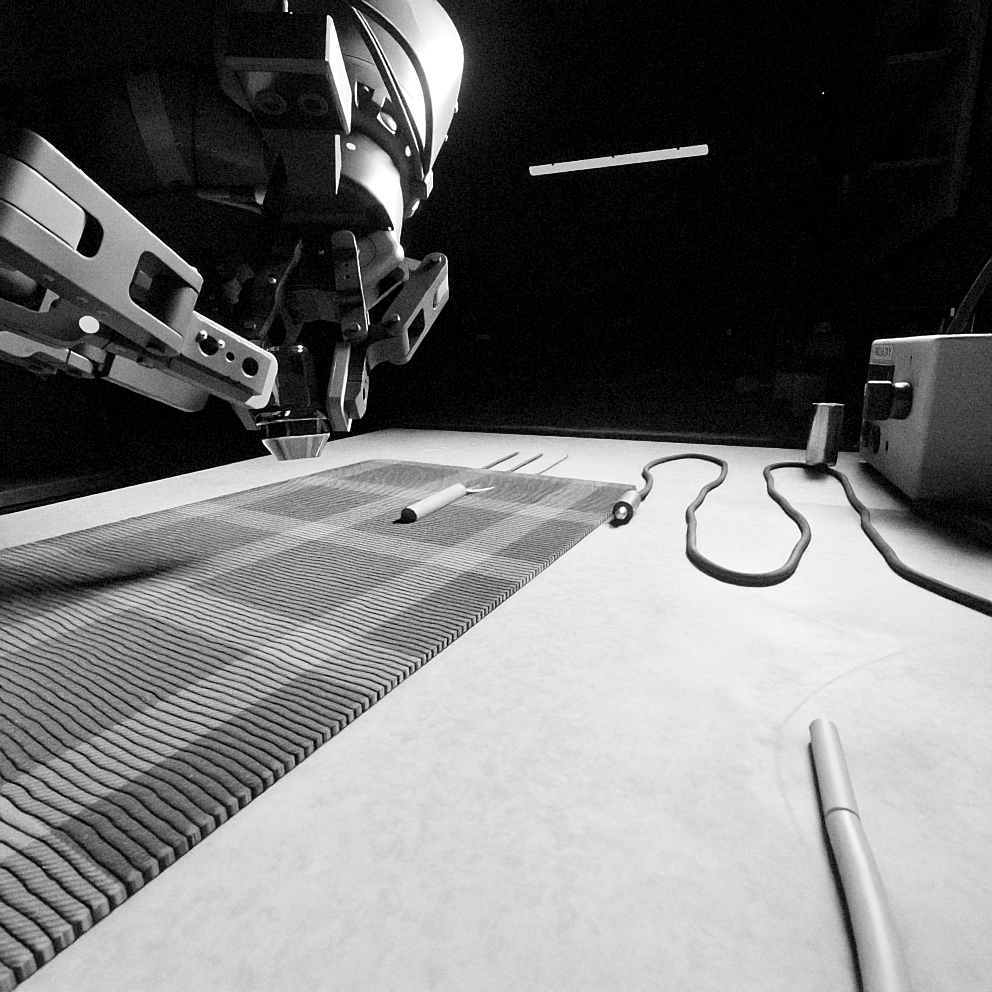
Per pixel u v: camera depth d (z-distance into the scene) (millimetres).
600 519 296
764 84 5534
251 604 198
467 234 7011
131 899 94
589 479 403
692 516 298
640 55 5874
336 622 185
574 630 185
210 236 1927
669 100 5866
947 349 299
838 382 1591
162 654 165
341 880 98
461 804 114
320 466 453
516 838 106
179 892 95
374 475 405
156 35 1692
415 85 348
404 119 322
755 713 142
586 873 99
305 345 2397
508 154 6592
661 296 6311
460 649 174
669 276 6235
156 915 91
